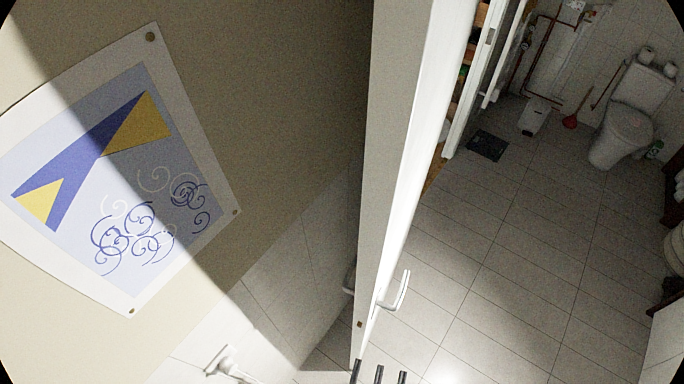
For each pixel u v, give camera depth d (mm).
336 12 515
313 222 864
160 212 413
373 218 417
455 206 2275
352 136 804
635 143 2025
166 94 341
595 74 2463
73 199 304
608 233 2118
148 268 440
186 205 448
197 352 676
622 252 2027
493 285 1929
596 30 2227
